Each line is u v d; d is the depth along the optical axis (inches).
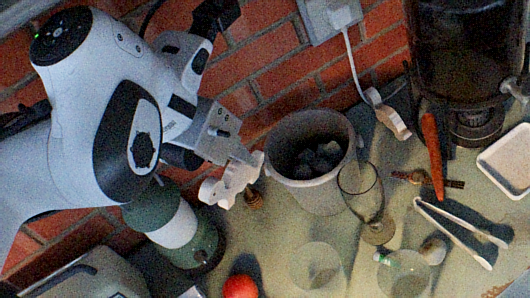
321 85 39.65
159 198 29.91
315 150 39.16
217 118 25.16
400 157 40.36
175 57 23.06
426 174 39.52
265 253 36.19
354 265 35.69
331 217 37.69
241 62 33.26
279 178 33.21
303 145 38.19
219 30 25.48
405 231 37.03
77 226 31.78
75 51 16.92
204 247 33.71
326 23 34.84
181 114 22.57
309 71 37.76
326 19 34.60
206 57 24.05
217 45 31.23
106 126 17.51
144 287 33.36
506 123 41.89
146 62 20.03
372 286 34.87
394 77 44.64
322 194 34.73
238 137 27.43
